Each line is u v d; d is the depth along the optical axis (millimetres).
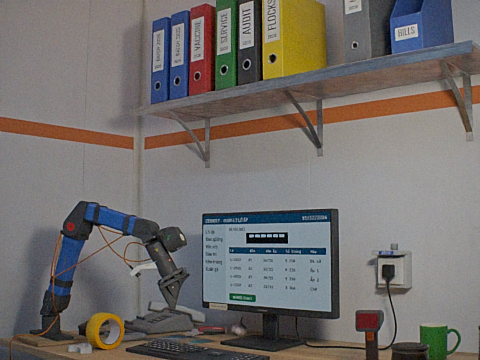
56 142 2374
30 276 2236
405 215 1877
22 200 2237
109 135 2583
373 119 1977
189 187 2489
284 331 2131
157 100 2203
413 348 1280
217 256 2084
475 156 1747
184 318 2215
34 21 2326
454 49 1504
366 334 1558
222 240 2075
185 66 2127
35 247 2264
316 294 1818
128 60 2695
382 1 1809
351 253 1988
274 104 2191
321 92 2008
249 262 1993
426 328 1617
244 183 2305
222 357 1649
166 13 2673
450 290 1761
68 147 2417
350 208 2005
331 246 1801
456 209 1772
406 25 1623
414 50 1577
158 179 2613
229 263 2047
